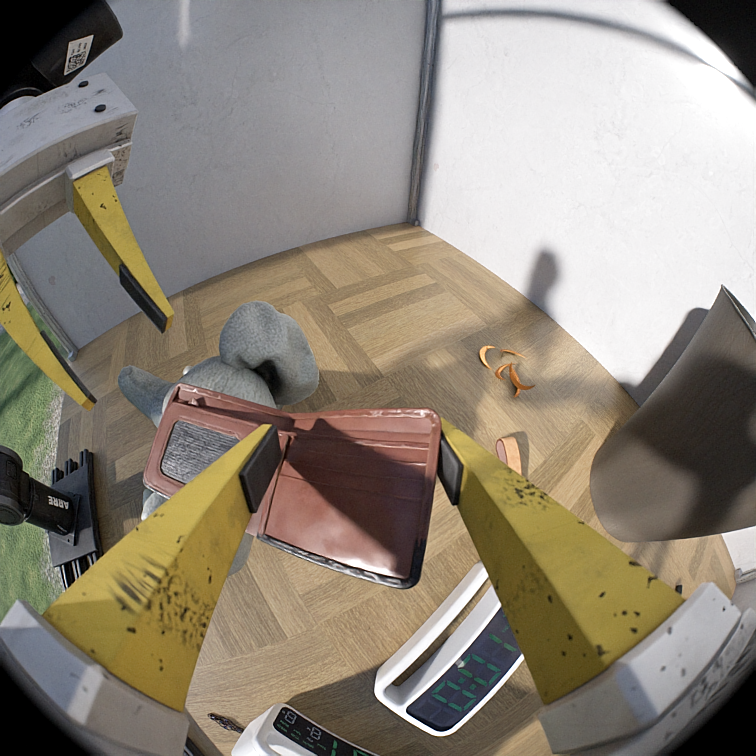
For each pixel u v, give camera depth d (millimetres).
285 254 607
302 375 215
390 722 133
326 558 73
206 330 445
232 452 70
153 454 97
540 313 519
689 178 142
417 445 82
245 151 386
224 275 555
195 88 225
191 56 163
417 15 235
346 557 71
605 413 374
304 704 143
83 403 54
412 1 195
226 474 59
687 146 111
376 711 143
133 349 413
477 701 120
